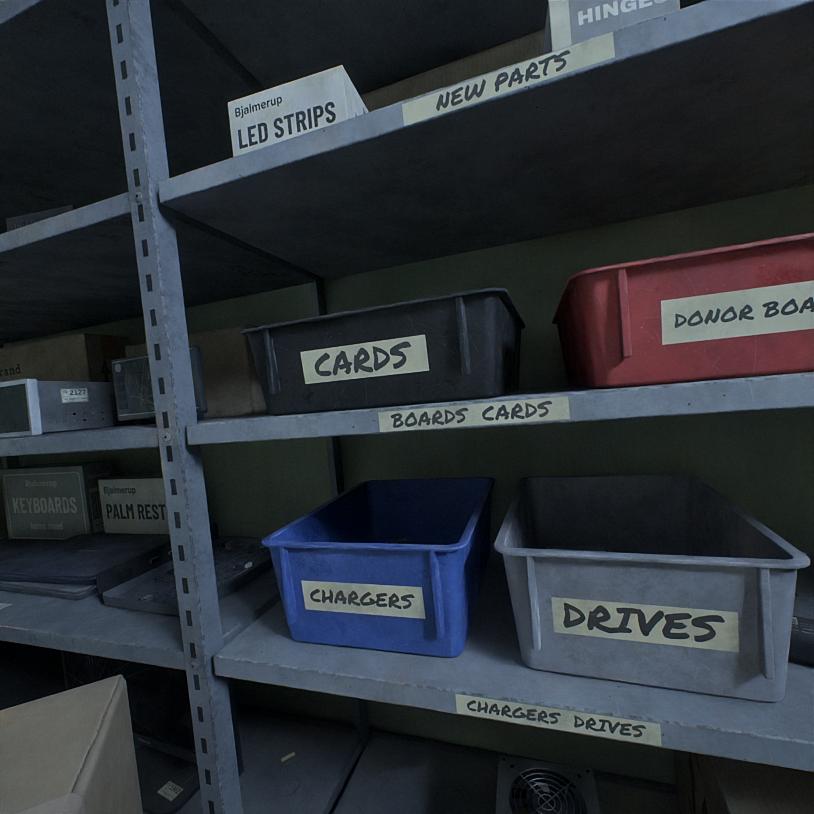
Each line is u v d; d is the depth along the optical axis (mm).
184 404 573
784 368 385
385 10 650
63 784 434
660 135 495
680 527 718
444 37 710
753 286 381
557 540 789
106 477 1186
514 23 695
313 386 545
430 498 872
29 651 1089
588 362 461
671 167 577
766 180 648
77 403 864
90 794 445
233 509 1130
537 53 665
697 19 352
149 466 1215
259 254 767
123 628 670
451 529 857
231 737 608
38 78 717
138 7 550
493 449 897
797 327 376
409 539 844
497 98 406
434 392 494
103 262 731
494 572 747
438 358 485
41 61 684
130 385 816
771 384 353
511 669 490
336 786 882
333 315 510
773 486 745
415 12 658
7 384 803
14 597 834
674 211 762
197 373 743
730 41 360
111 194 1107
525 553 456
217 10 625
